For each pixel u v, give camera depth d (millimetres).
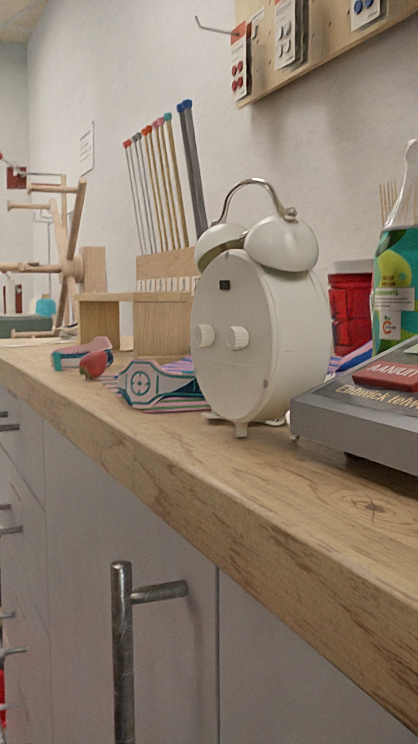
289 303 366
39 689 1003
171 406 518
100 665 655
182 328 826
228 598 379
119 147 2328
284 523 255
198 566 417
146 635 519
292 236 362
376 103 1077
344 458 353
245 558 283
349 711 276
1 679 1622
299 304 369
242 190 1510
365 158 1109
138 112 2131
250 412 384
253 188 1463
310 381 378
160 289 1293
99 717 669
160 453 375
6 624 1344
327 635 229
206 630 410
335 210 1192
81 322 1069
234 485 304
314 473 324
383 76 1059
